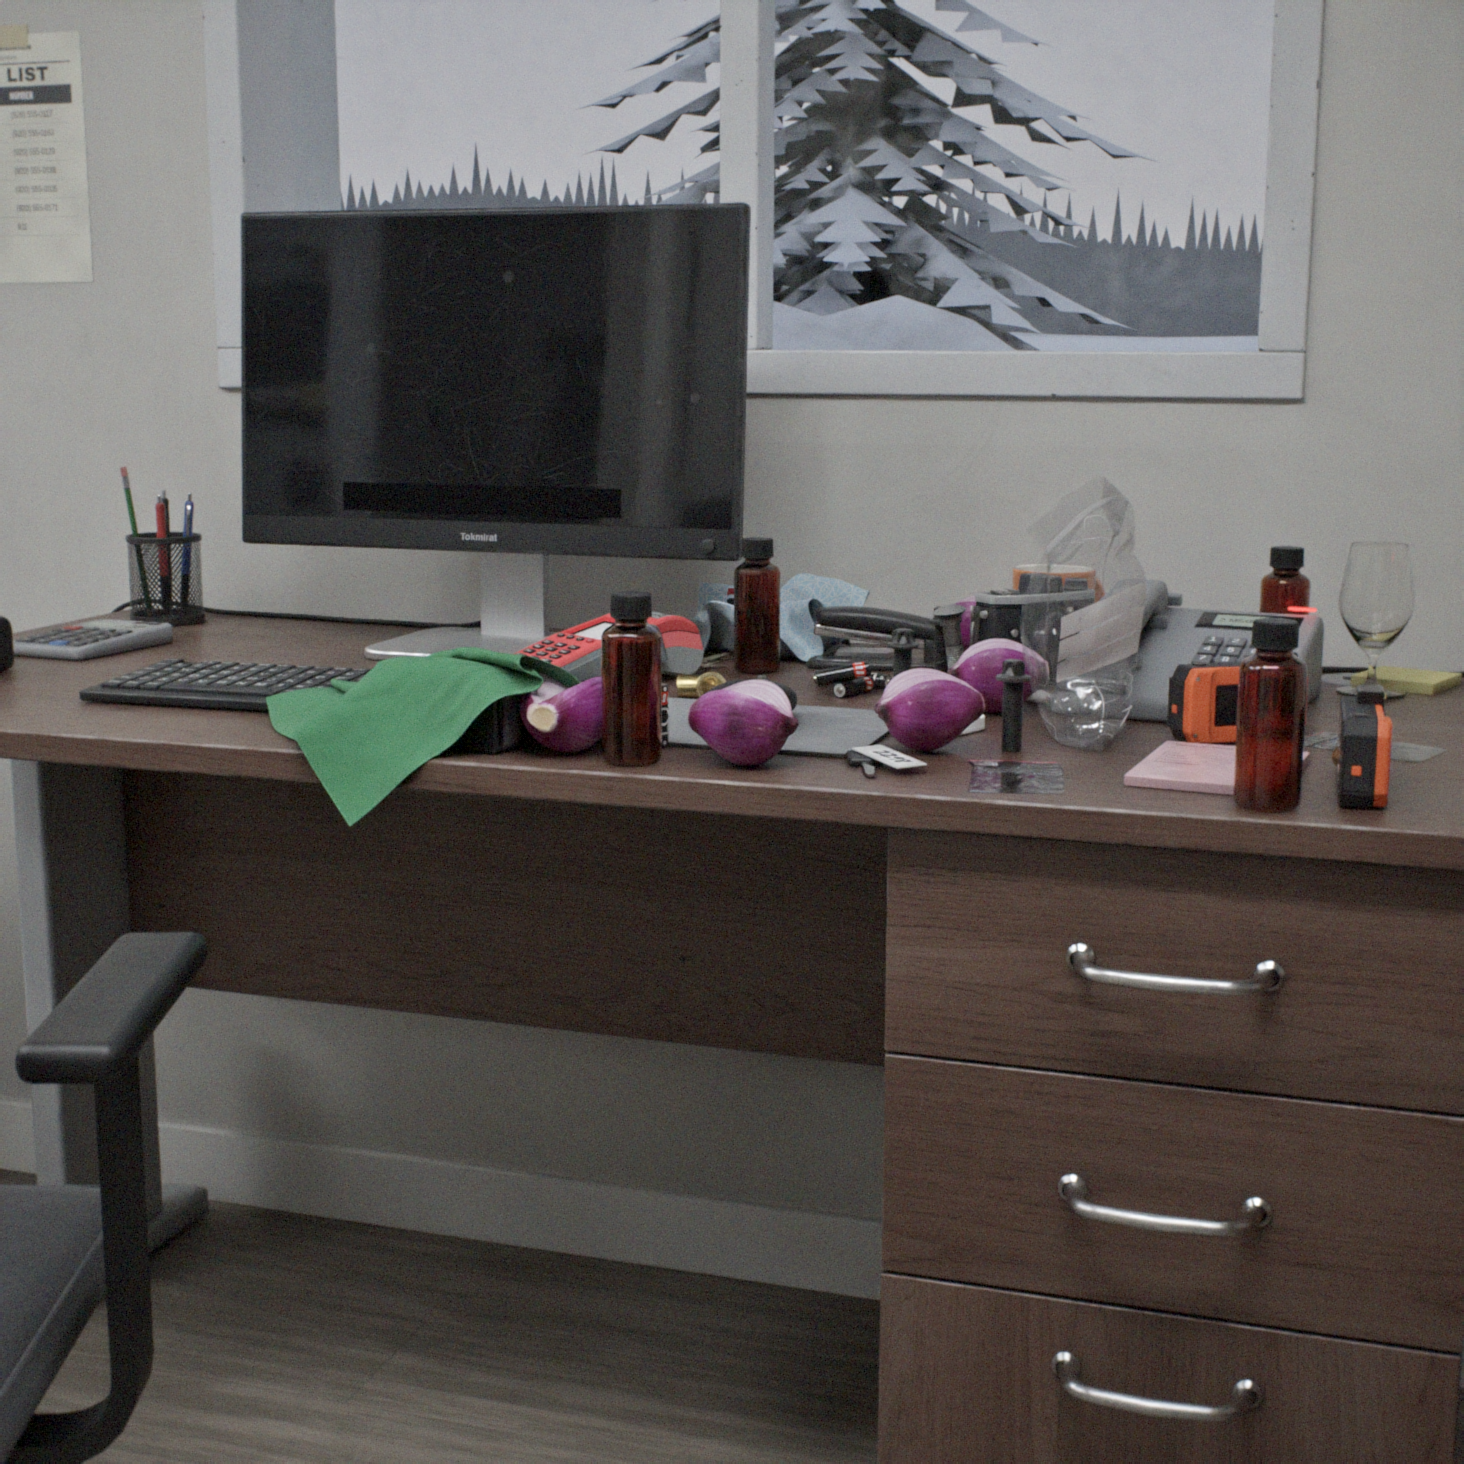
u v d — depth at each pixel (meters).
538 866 2.120
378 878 2.182
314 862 2.204
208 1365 2.118
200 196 2.301
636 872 2.087
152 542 2.222
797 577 2.085
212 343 2.328
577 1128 2.359
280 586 2.356
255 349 2.066
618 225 1.933
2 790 2.528
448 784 1.527
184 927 2.271
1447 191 1.898
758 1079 2.276
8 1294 1.280
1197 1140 1.416
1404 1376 1.399
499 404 1.990
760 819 2.034
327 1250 2.387
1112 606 1.581
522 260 1.967
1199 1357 1.443
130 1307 1.224
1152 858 1.391
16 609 2.475
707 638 2.003
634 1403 2.044
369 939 2.199
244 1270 2.335
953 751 1.566
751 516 2.164
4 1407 1.160
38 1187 1.440
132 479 2.393
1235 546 2.014
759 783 1.451
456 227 1.984
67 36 2.316
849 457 2.120
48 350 2.397
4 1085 2.608
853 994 2.036
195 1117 2.524
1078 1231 1.455
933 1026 1.462
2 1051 2.599
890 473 2.109
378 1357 2.136
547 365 1.970
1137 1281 1.447
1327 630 2.000
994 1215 1.472
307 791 2.191
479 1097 2.392
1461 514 1.943
